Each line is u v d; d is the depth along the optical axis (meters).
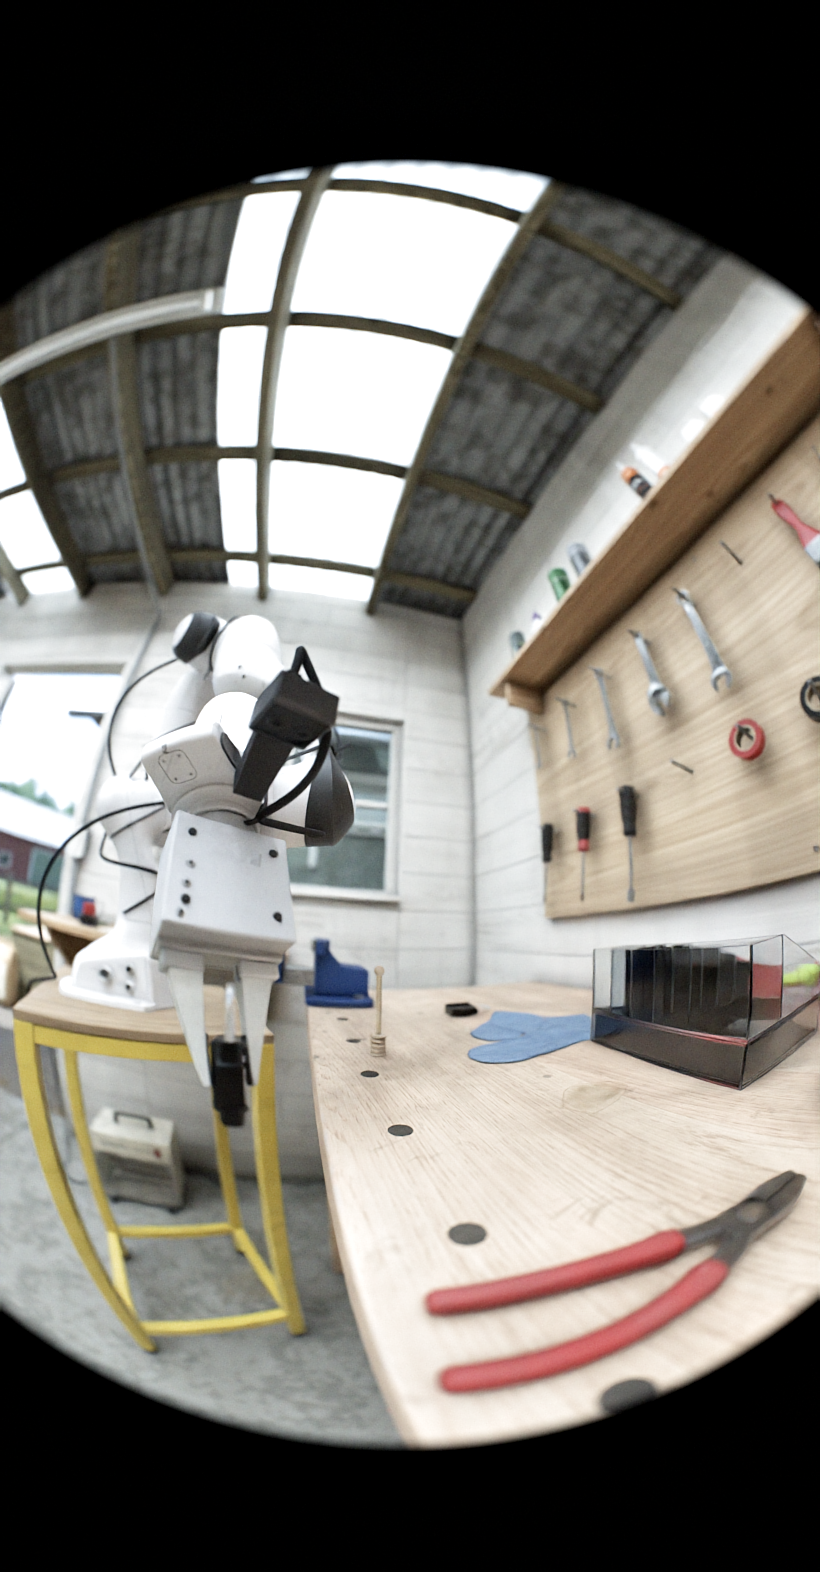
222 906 0.204
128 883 0.497
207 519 1.181
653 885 0.592
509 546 1.325
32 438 0.394
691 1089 0.181
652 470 0.440
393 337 0.478
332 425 0.832
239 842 0.246
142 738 1.228
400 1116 0.221
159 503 1.028
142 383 0.454
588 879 0.779
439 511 1.232
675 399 0.352
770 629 0.347
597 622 0.760
